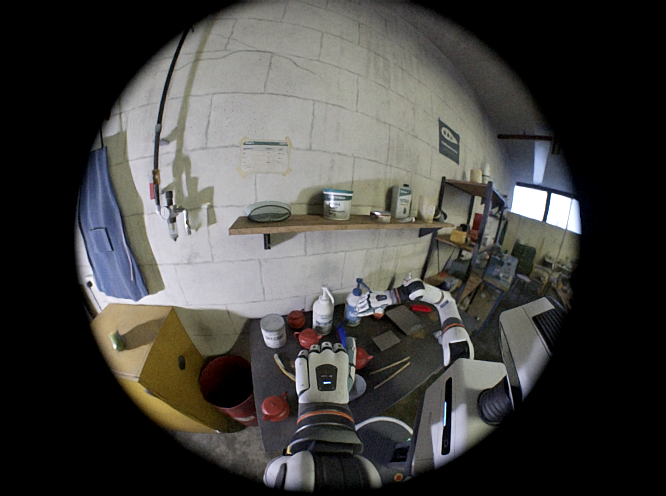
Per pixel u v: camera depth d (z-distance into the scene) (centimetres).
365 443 45.3
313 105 55.9
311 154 63.7
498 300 111.9
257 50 36.1
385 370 52.1
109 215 27.0
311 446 6.2
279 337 60.3
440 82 74.2
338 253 85.2
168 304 55.1
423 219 81.7
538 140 81.9
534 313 10.5
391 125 72.7
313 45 42.7
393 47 53.3
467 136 105.3
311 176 67.1
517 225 260.5
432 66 66.6
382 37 48.5
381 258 99.5
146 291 42.8
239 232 42.8
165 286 52.7
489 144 134.5
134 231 39.8
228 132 47.5
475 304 176.9
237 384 83.3
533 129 80.4
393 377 48.3
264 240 67.6
